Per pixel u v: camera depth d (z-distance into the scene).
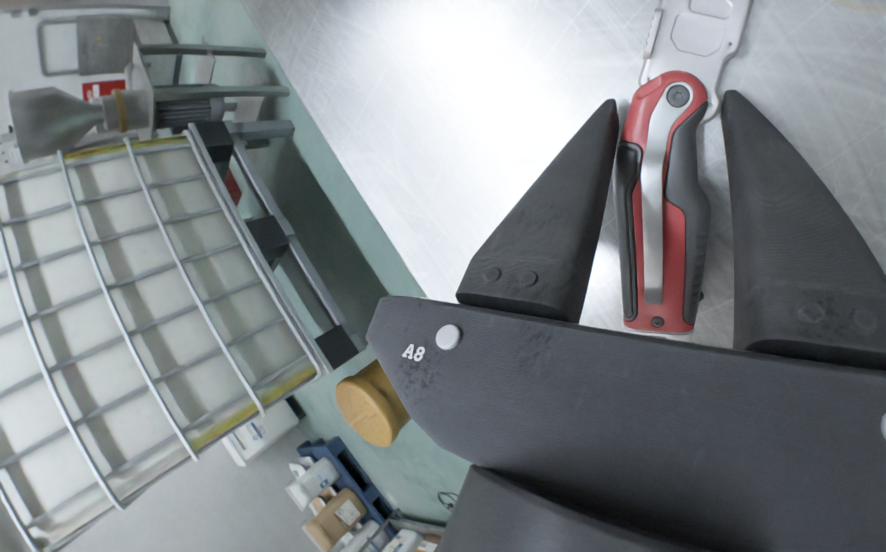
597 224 0.092
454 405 0.061
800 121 0.084
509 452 0.052
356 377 1.358
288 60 0.214
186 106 1.200
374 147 0.198
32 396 0.587
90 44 1.717
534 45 0.127
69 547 1.653
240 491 2.761
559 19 0.117
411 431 1.961
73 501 0.556
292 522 2.916
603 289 0.150
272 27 0.211
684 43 0.089
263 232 1.215
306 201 1.711
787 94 0.084
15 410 0.545
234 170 2.092
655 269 0.114
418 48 0.157
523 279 0.078
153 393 0.805
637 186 0.109
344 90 0.195
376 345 0.081
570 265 0.077
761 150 0.069
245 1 0.218
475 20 0.136
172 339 0.897
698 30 0.085
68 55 1.674
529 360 0.060
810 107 0.081
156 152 1.066
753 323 0.053
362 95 0.188
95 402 0.694
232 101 1.820
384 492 2.645
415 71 0.163
